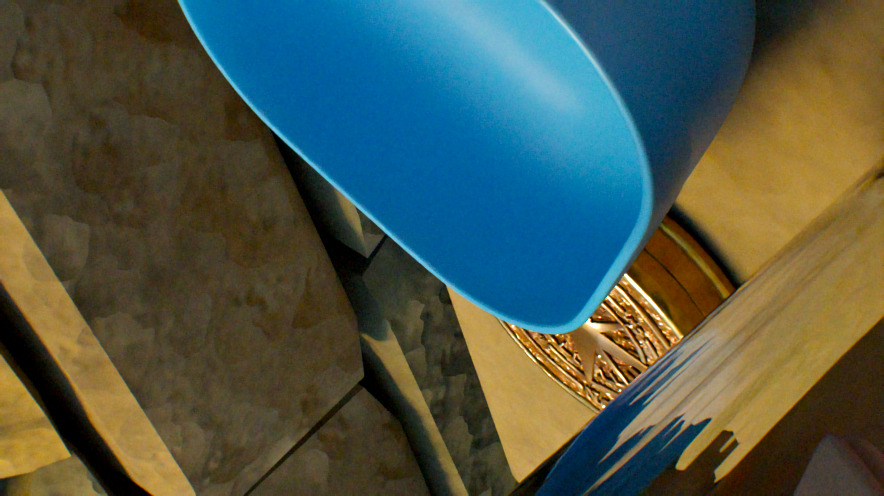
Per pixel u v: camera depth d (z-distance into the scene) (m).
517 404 0.430
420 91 0.282
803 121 0.242
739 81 0.210
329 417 0.465
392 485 0.497
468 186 0.277
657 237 0.291
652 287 0.284
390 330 0.459
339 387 0.447
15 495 0.393
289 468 0.458
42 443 0.378
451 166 0.279
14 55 0.307
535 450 0.447
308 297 0.412
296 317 0.412
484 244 0.273
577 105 0.272
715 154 0.267
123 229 0.348
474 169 0.279
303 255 0.404
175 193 0.357
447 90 0.282
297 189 0.401
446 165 0.279
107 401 0.372
